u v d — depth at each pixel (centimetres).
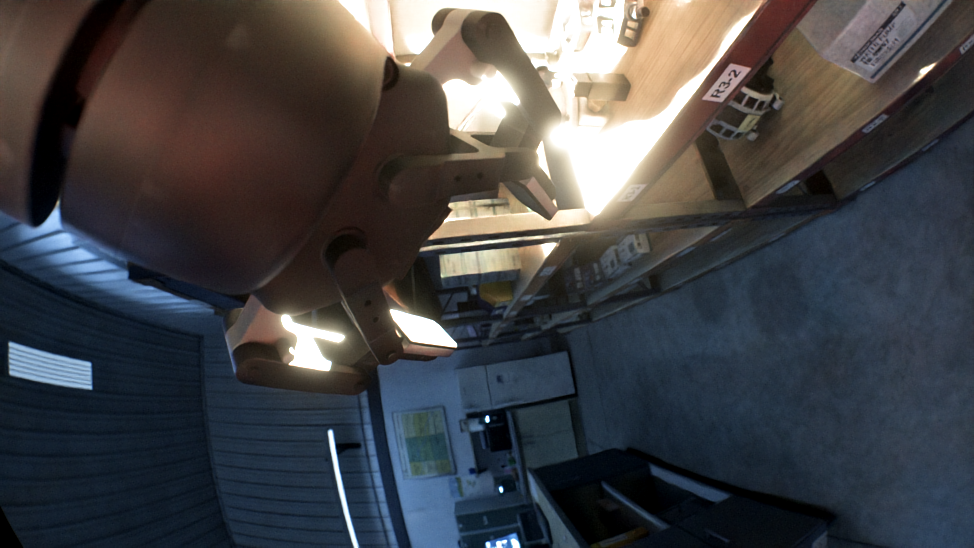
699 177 90.9
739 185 76.5
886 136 65.9
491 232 60.4
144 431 195.4
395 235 10.3
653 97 40.4
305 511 320.3
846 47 31.4
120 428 157.9
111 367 174.1
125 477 133.4
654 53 38.4
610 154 53.9
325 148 5.1
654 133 41.4
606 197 57.1
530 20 74.0
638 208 68.4
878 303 81.6
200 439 298.1
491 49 9.2
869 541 59.9
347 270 8.5
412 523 351.9
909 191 68.5
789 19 23.0
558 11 67.4
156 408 231.5
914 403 62.2
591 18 50.9
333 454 301.5
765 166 67.7
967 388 43.5
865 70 35.5
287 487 325.9
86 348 140.6
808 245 112.0
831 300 101.7
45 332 85.5
